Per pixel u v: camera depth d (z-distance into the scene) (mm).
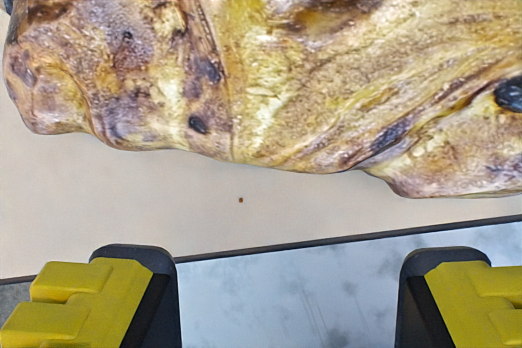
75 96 275
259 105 256
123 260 127
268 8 248
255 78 252
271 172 408
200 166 414
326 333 557
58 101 276
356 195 403
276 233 416
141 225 428
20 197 436
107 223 431
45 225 438
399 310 131
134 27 256
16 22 268
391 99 250
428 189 269
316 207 409
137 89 265
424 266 125
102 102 268
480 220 397
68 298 120
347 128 255
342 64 245
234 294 561
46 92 275
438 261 125
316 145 260
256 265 552
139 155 418
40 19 259
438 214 399
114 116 272
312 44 245
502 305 115
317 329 557
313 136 257
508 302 116
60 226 437
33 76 272
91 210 431
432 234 525
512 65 246
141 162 419
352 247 537
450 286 120
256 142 266
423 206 399
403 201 400
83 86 267
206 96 258
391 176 272
